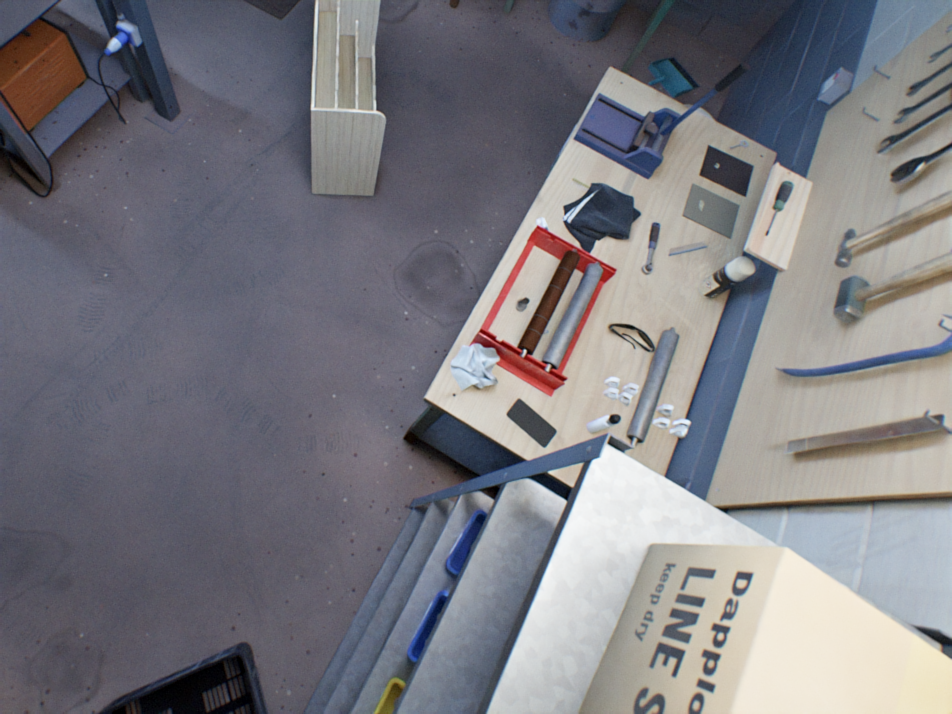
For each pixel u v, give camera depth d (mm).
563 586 753
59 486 2324
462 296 2828
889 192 1391
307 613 2237
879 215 1379
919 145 1381
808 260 1567
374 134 2531
